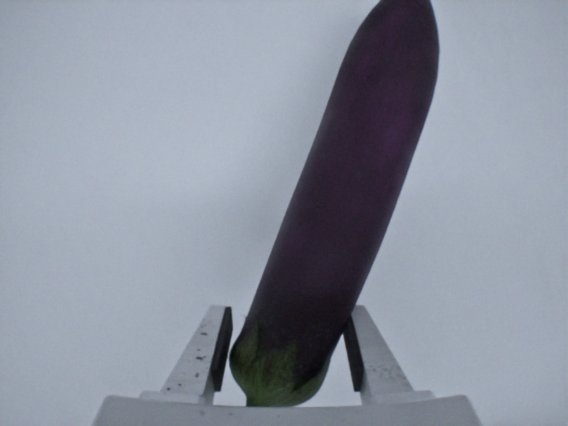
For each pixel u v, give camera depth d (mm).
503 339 266
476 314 263
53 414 245
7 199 237
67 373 245
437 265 259
